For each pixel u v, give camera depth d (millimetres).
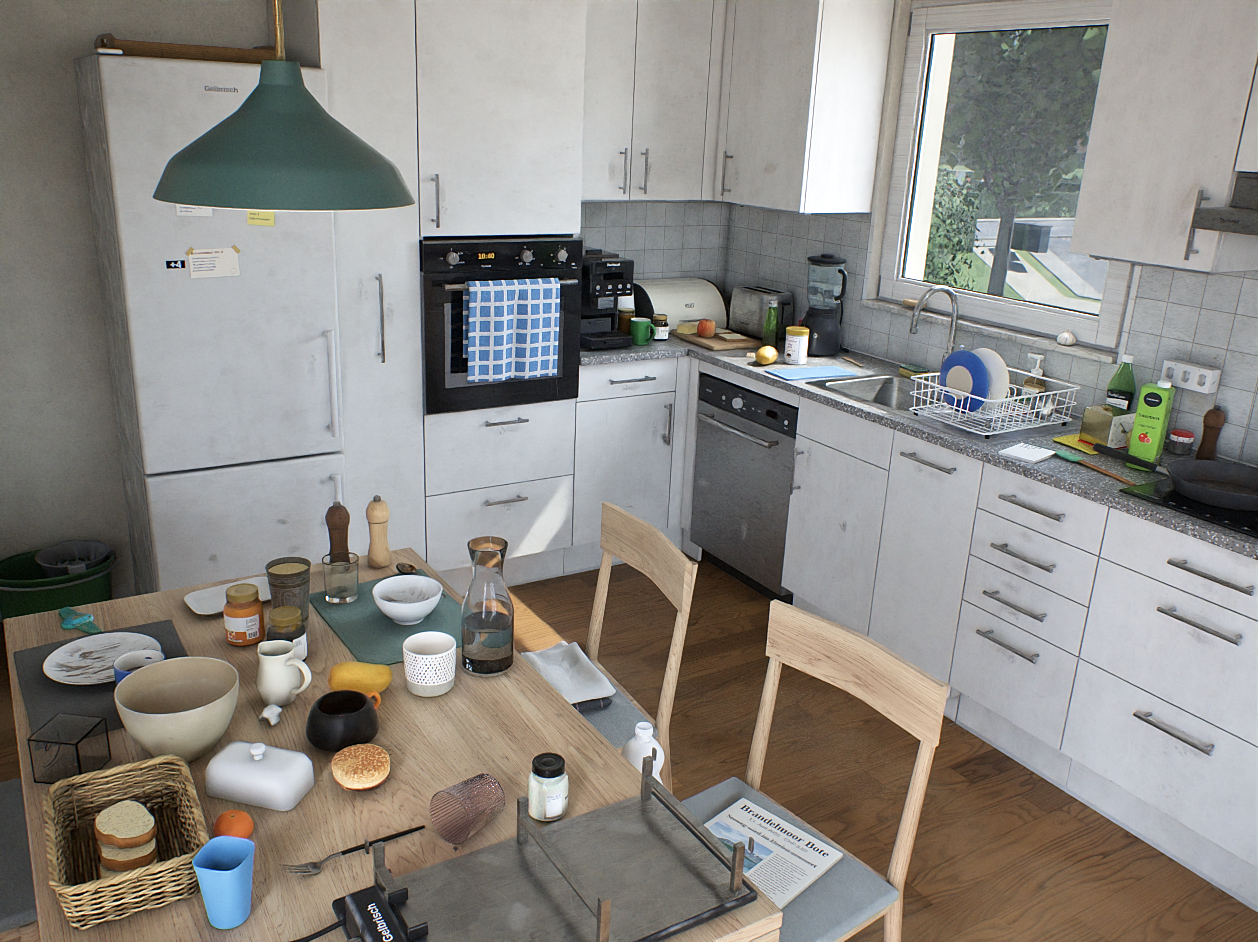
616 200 4086
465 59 3334
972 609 3088
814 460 3598
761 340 4295
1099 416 2972
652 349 4048
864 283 4097
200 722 1608
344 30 3119
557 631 3758
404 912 1282
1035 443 3037
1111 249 2809
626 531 2518
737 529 4045
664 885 1408
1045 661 2890
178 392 3087
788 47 3768
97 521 3721
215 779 1574
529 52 3437
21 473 3547
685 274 4723
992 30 3509
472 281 3489
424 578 2206
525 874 1417
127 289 2936
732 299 4402
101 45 3055
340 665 1856
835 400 3425
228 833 1470
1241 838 2479
